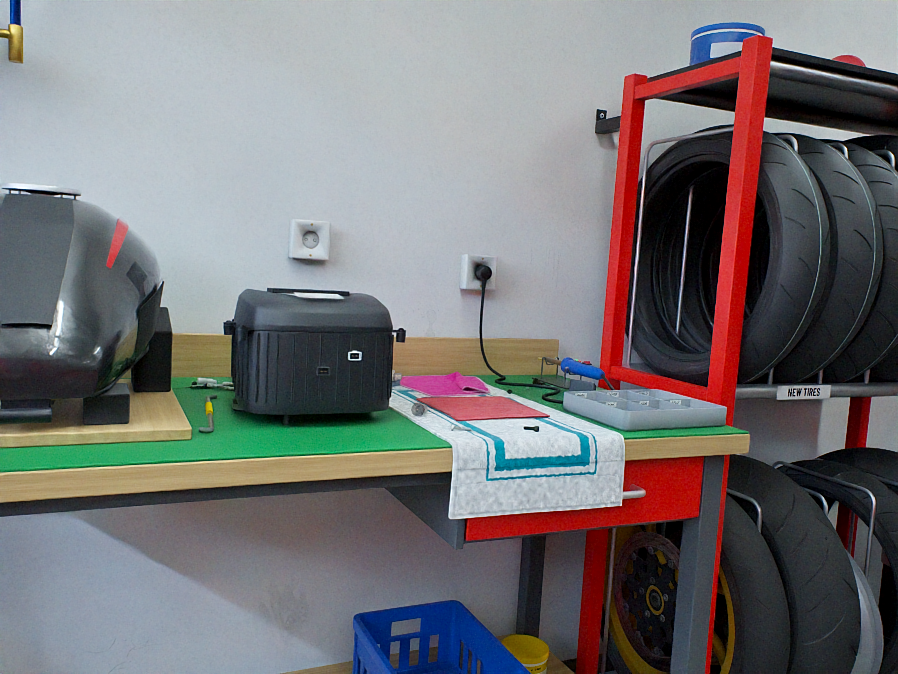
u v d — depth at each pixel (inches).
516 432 48.84
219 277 64.03
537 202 75.67
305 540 69.76
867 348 65.85
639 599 73.20
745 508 69.37
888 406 100.38
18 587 60.56
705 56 68.84
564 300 78.27
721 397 61.12
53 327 40.18
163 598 65.18
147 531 64.01
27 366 39.27
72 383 40.20
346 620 72.34
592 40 76.12
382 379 49.08
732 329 60.76
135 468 37.90
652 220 78.66
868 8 90.75
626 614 74.82
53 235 44.33
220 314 64.40
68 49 57.78
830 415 96.20
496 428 49.68
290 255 65.08
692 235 81.58
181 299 63.00
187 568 65.71
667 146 81.34
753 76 58.73
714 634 68.21
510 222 74.69
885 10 91.90
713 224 78.92
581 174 77.38
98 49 58.57
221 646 67.71
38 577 61.06
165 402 48.92
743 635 62.27
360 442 44.49
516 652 68.41
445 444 45.27
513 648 69.07
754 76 58.72
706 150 66.82
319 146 66.21
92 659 63.44
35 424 41.38
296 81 64.80
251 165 64.06
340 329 47.19
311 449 42.26
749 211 60.07
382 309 49.43
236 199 63.88
